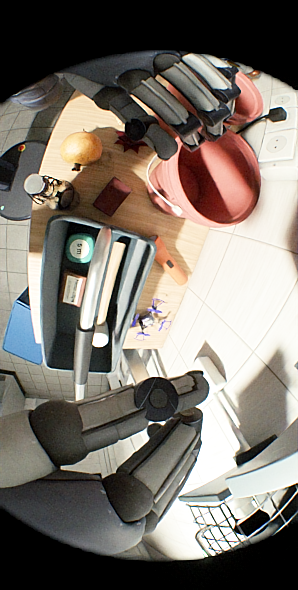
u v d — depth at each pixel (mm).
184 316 516
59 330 440
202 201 347
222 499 91
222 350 349
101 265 152
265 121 186
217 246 397
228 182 257
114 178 254
